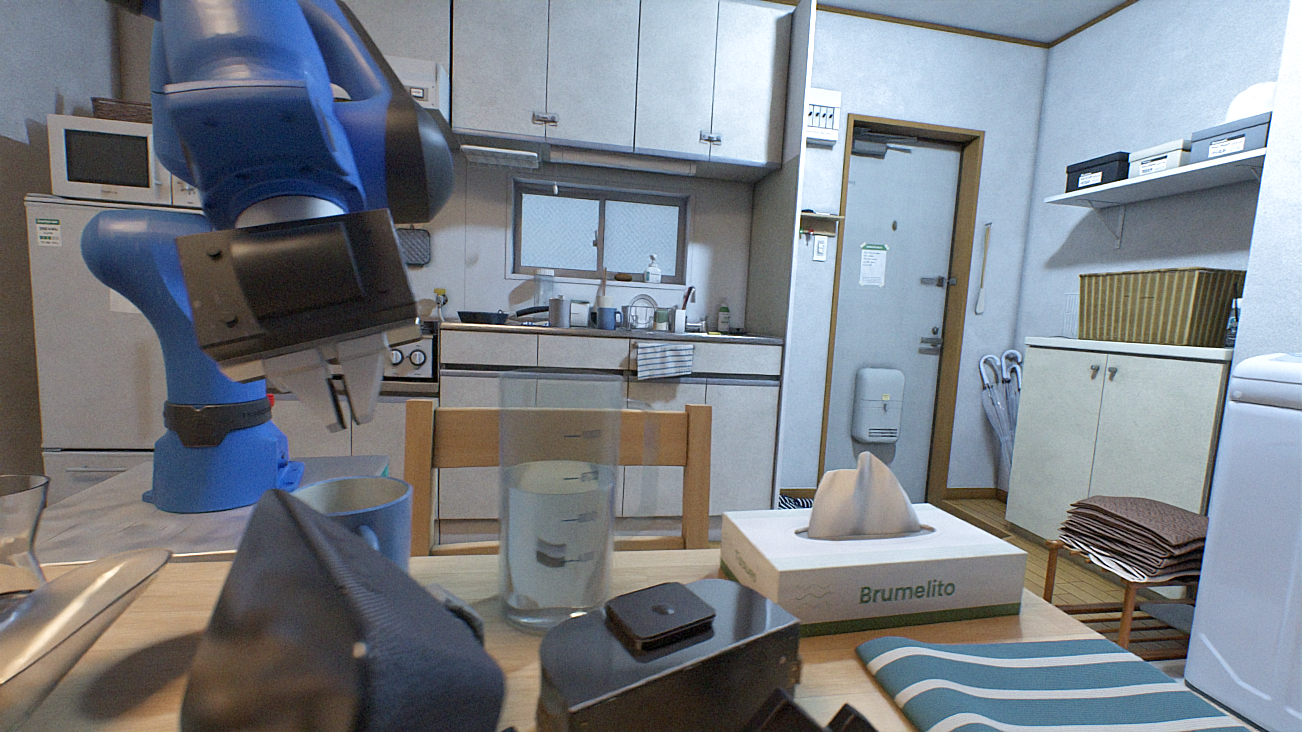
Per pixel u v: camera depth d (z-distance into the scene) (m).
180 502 0.717
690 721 0.265
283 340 0.298
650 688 0.248
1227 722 0.322
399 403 1.971
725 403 2.193
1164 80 2.268
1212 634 1.296
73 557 0.587
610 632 0.283
